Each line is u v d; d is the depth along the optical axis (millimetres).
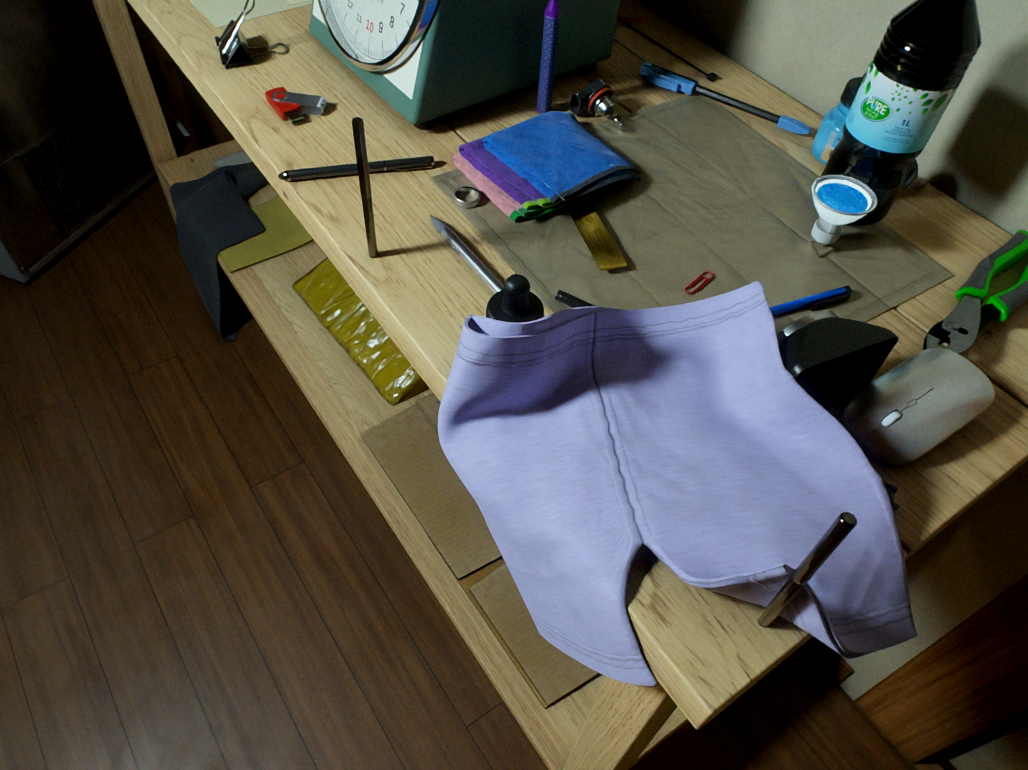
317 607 1186
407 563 1241
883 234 637
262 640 1149
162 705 1083
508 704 919
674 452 463
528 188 618
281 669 1124
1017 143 625
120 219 1736
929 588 917
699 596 424
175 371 1466
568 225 621
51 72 1468
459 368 462
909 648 991
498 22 656
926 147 690
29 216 1526
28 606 1162
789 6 744
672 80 756
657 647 405
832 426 452
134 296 1585
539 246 603
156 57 1763
